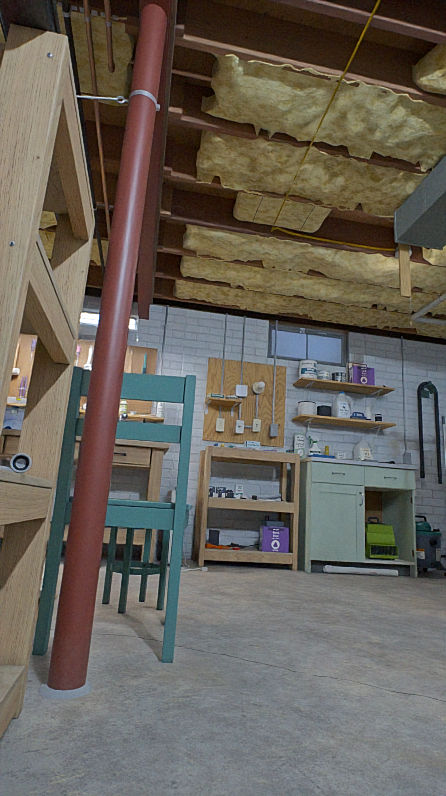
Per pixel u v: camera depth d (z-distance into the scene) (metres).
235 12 1.929
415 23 1.754
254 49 1.903
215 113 2.215
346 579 3.254
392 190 2.608
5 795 0.686
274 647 1.522
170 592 1.350
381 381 4.526
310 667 1.349
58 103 0.727
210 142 2.380
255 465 4.102
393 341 4.654
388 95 2.037
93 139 2.545
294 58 1.932
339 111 2.125
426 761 0.865
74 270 1.154
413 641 1.714
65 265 1.153
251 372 4.272
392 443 4.395
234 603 2.180
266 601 2.279
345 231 3.255
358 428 4.372
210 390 4.159
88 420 1.199
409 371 4.610
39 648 1.299
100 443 1.182
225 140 2.354
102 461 1.177
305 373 4.181
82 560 1.112
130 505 1.438
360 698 1.144
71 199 1.020
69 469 1.416
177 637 1.561
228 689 1.145
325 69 1.950
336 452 4.272
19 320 0.645
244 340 4.317
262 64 1.935
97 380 1.221
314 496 3.595
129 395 1.468
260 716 1.007
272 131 2.273
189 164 2.667
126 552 1.895
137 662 1.293
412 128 2.186
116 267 1.299
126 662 1.287
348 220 3.281
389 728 0.991
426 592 2.908
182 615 1.875
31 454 1.038
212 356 4.258
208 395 4.021
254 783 0.759
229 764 0.811
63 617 1.082
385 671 1.358
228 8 1.927
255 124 2.260
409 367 4.626
